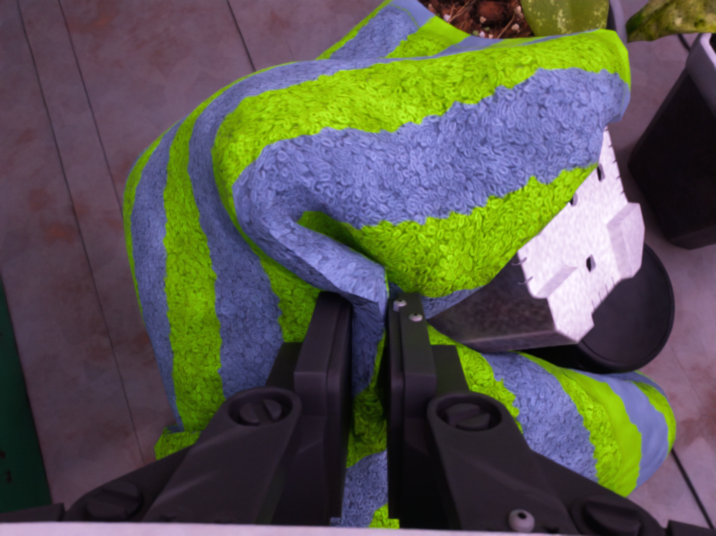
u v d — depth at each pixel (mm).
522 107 106
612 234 153
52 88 305
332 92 111
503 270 126
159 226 150
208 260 140
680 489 249
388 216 105
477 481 62
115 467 256
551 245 132
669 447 203
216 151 110
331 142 101
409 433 80
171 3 322
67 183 291
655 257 198
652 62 305
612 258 155
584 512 64
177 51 313
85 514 64
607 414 161
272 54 308
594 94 112
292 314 129
